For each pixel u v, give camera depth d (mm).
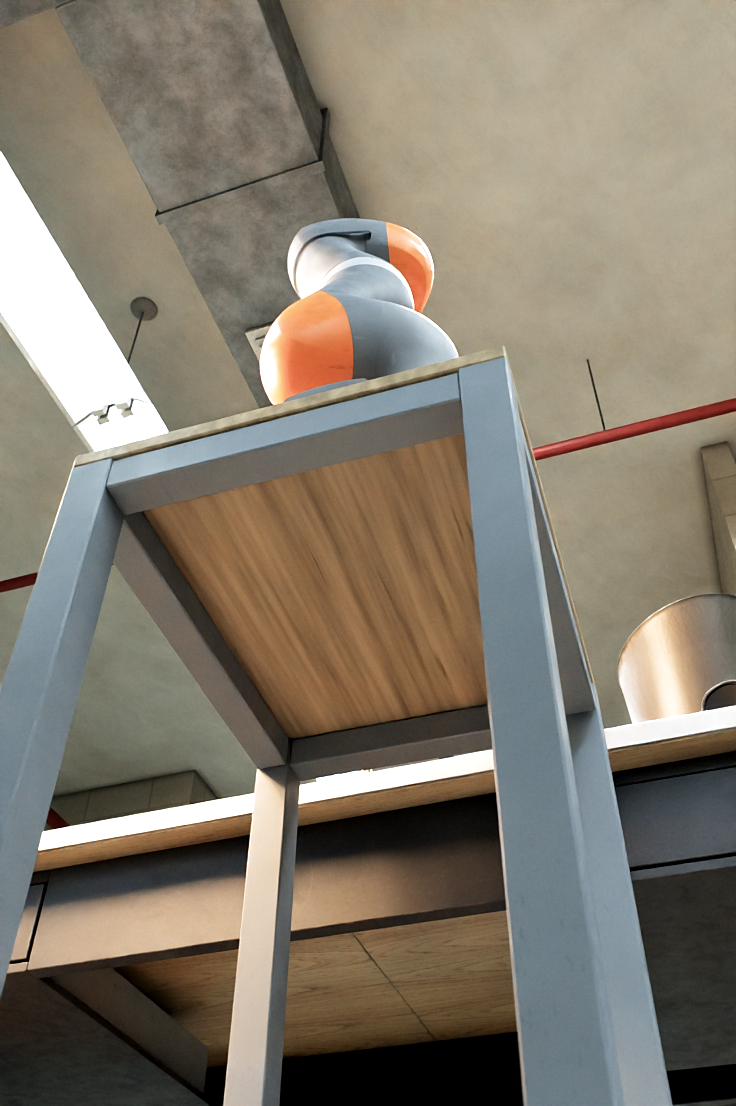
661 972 1205
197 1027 1669
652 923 1116
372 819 1197
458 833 1148
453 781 1155
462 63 3073
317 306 1218
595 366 3830
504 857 514
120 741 5556
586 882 506
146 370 3858
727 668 1347
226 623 1028
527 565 644
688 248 3491
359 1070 1709
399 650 1055
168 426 4044
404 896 1118
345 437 814
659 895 1071
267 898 1032
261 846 1076
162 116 2833
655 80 3104
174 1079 1472
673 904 1085
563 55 3055
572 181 3328
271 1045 938
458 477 890
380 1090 1676
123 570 922
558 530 4425
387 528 934
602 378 3868
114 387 3182
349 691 1104
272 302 3240
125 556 910
